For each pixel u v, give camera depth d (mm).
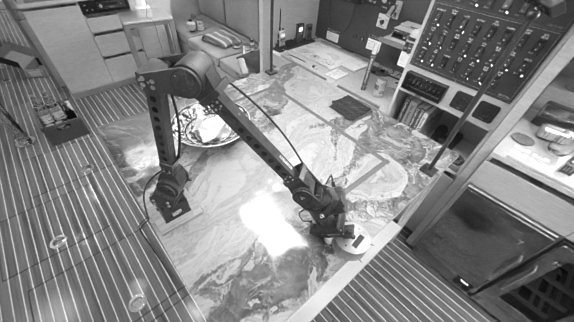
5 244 1663
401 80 1378
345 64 1933
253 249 830
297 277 775
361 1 1866
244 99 1438
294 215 926
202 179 1022
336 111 1400
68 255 1634
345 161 1133
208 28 3178
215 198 961
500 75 1053
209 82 506
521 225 1141
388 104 1594
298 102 1444
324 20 2194
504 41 992
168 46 3091
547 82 922
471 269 1439
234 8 2889
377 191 1023
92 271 1573
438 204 1483
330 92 1537
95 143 2355
